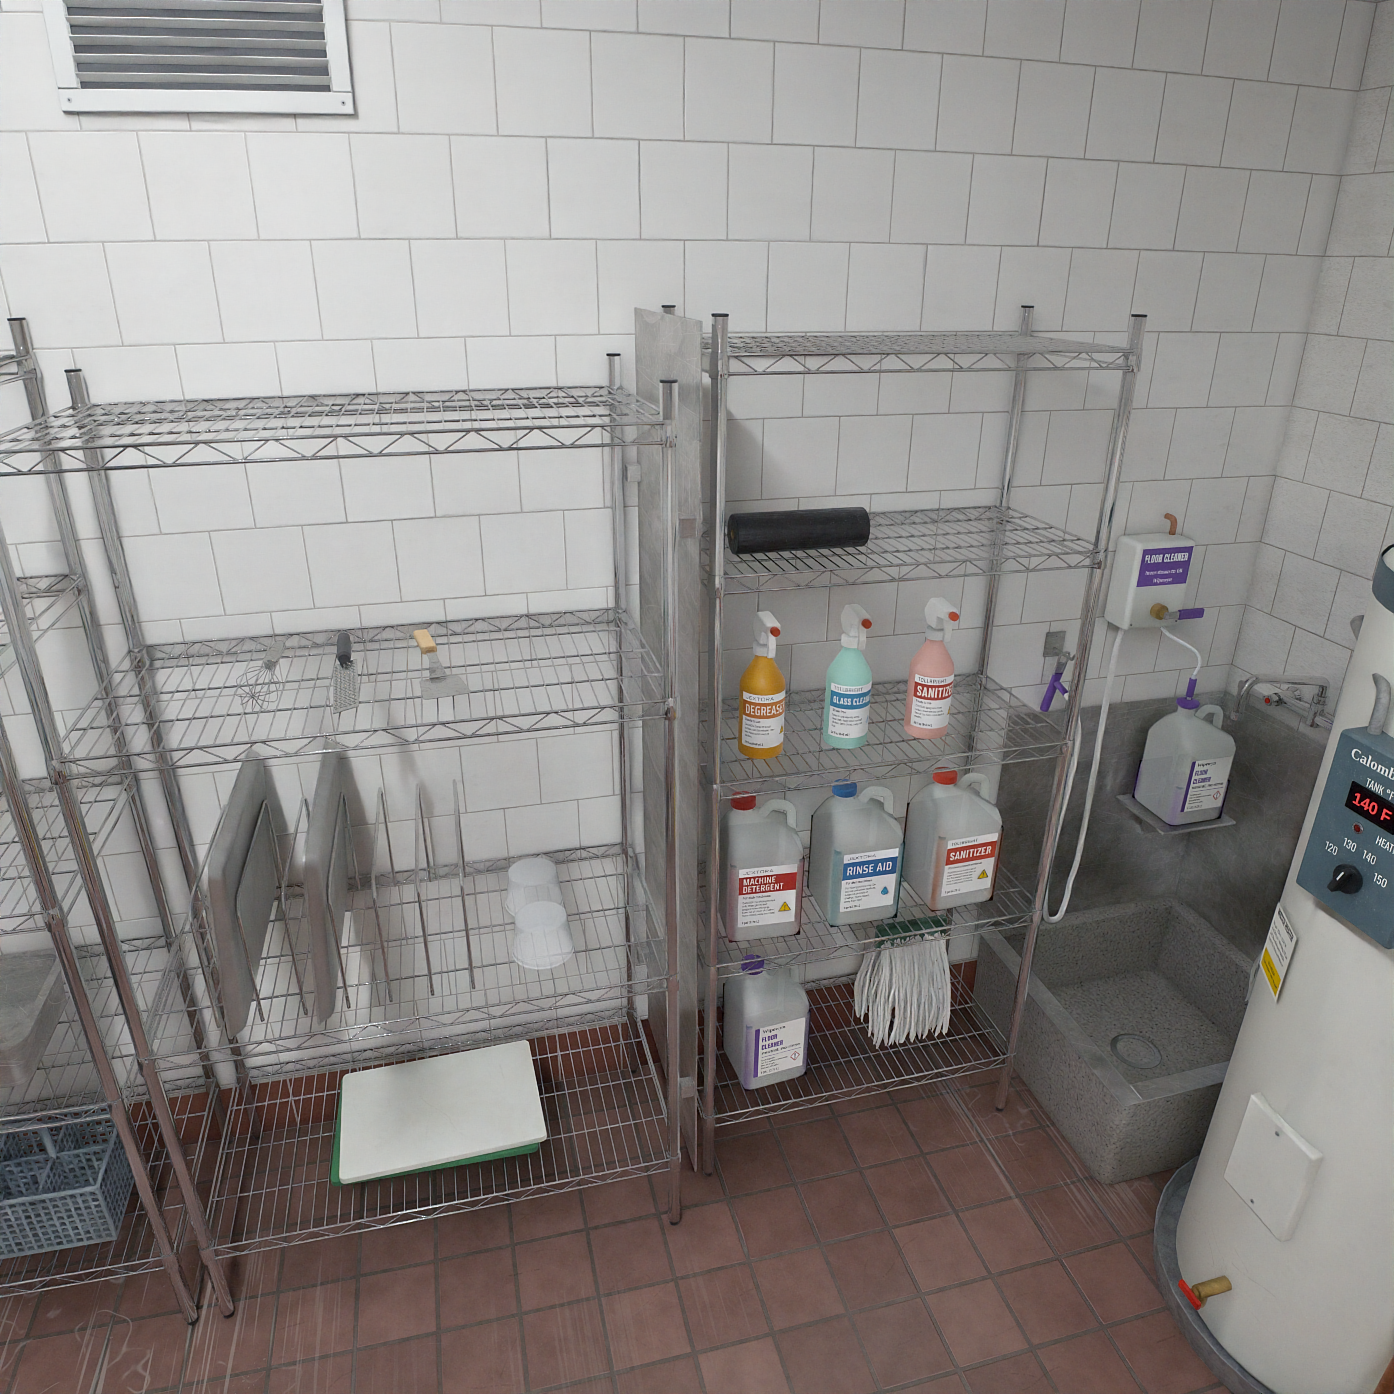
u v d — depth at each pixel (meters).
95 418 1.567
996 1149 2.177
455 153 1.548
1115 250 1.886
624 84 1.568
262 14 1.410
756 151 1.657
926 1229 1.993
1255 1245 1.634
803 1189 2.083
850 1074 2.385
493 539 1.810
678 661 1.633
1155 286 1.937
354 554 1.758
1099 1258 1.927
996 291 1.860
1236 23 1.767
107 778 1.764
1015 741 2.297
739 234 1.705
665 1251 1.947
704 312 1.743
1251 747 2.333
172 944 1.923
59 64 1.363
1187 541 2.102
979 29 1.665
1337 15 1.807
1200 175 1.868
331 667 1.829
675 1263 1.923
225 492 1.662
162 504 1.644
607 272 1.676
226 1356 1.736
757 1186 2.090
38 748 1.750
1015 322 1.895
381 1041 2.193
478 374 1.690
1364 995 1.387
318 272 1.566
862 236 1.758
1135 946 2.625
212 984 2.006
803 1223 2.007
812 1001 2.464
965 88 1.699
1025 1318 1.815
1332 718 2.059
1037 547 2.109
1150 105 1.790
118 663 1.640
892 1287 1.876
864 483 1.950
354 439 1.681
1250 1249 1.646
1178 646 2.316
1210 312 1.990
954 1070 2.396
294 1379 1.702
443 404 1.695
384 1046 2.191
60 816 1.810
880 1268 1.913
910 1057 2.437
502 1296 1.856
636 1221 2.010
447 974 2.166
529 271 1.645
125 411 1.574
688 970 1.807
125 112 1.416
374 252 1.575
